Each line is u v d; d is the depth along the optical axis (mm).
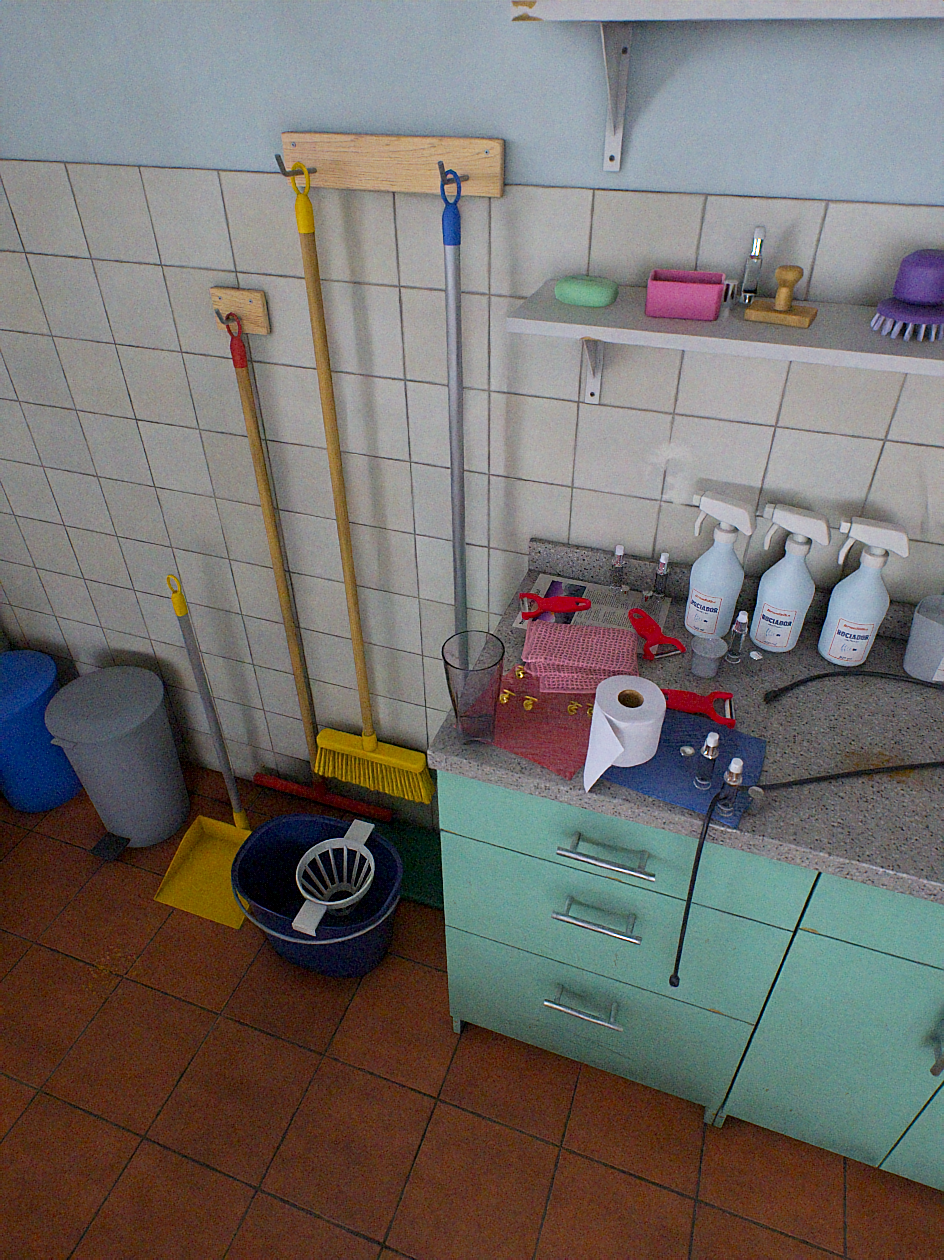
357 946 1668
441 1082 1593
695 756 1091
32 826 2108
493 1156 1488
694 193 1050
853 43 914
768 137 991
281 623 1808
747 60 955
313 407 1444
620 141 1040
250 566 1736
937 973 1052
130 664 2102
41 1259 1369
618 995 1344
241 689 2001
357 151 1146
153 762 1918
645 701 1054
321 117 1157
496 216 1150
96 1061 1630
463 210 1160
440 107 1097
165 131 1248
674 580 1375
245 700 2022
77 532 1868
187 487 1665
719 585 1229
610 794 1041
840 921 1058
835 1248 1373
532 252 1161
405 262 1234
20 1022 1694
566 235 1133
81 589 1988
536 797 1123
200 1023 1690
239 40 1135
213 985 1756
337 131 1161
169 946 1831
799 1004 1190
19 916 1896
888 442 1145
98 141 1295
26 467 1798
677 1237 1387
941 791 1041
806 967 1136
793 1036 1242
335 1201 1433
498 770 1079
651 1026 1364
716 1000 1256
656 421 1243
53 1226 1407
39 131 1320
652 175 1058
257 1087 1588
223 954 1815
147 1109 1557
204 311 1406
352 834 1763
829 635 1231
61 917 1893
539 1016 1475
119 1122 1539
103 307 1475
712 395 1192
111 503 1771
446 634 1655
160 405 1563
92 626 2062
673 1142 1505
